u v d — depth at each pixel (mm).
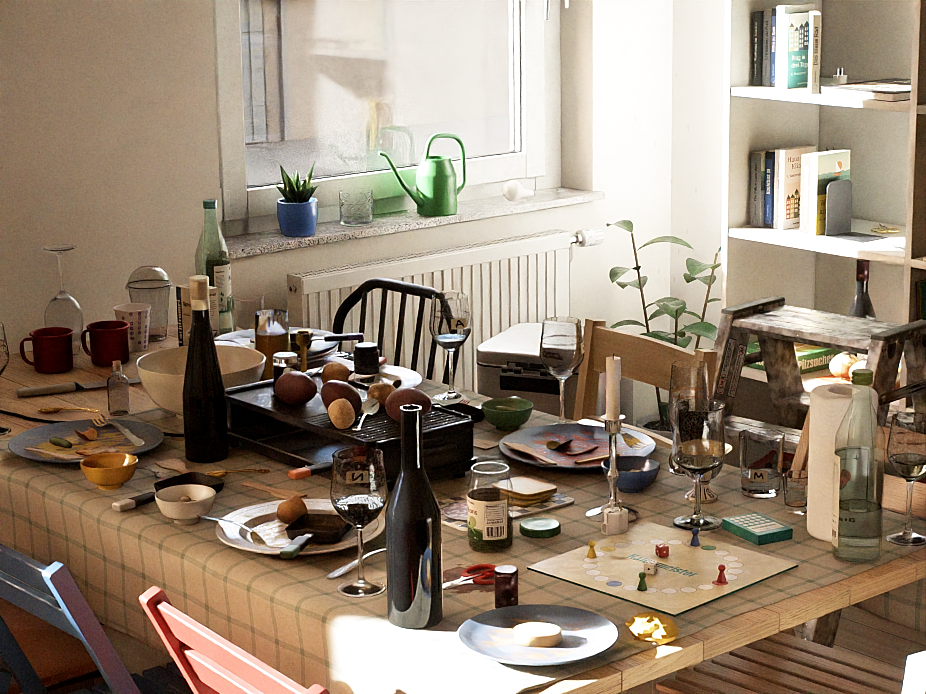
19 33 4473
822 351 5271
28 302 4600
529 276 5459
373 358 3687
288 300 5020
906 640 4603
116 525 3141
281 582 2846
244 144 5047
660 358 3917
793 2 5279
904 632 4651
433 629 2675
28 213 4562
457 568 2907
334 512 3117
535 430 3542
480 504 2952
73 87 4583
